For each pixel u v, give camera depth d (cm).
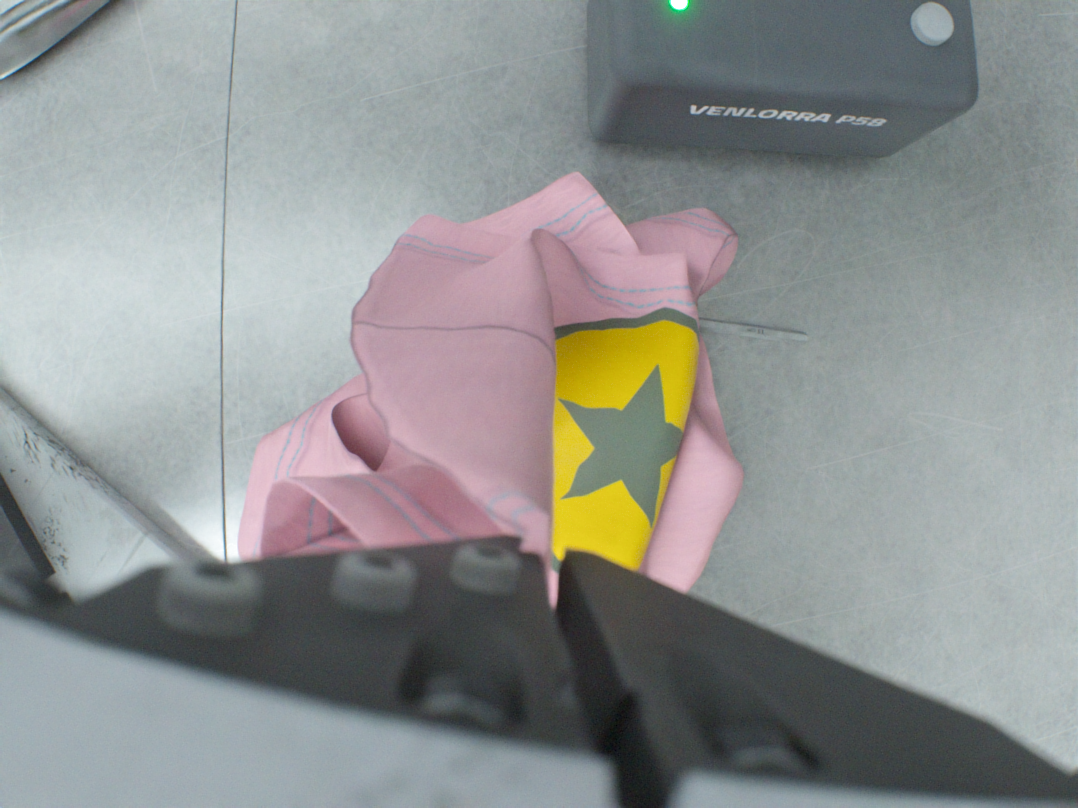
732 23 20.3
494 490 10.0
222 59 26.7
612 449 23.5
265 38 26.7
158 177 26.7
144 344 26.8
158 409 26.9
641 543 23.5
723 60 20.4
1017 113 27.8
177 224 26.8
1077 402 28.1
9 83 26.4
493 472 10.7
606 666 5.7
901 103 21.1
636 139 25.5
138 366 26.8
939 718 5.2
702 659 5.8
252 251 26.9
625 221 27.3
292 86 26.8
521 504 9.6
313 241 27.0
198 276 26.9
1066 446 28.2
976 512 28.1
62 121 26.5
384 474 14.3
